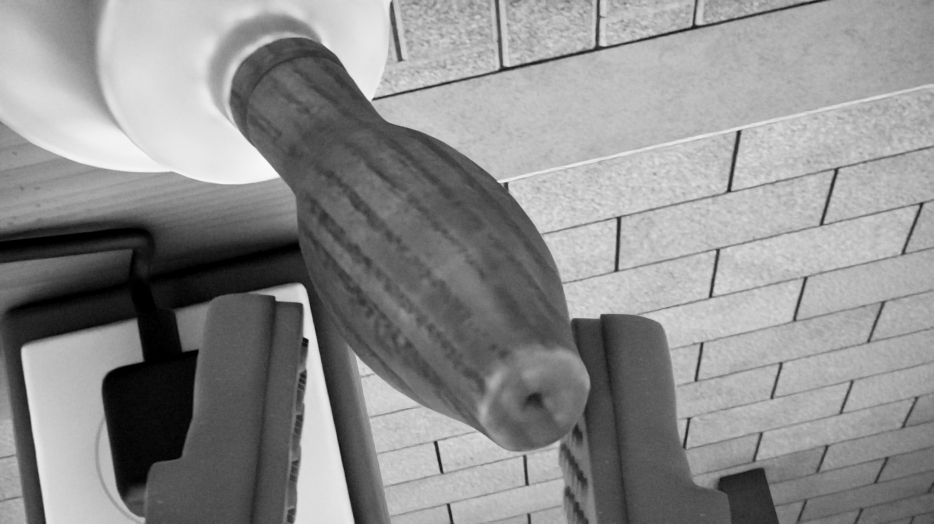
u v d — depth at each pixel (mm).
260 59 287
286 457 219
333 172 251
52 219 579
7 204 565
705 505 216
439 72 2327
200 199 588
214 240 615
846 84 2596
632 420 228
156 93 304
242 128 290
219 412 224
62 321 622
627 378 235
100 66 305
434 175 241
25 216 574
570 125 2530
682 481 219
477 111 2440
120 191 572
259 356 233
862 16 2432
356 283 236
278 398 228
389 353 233
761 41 2434
